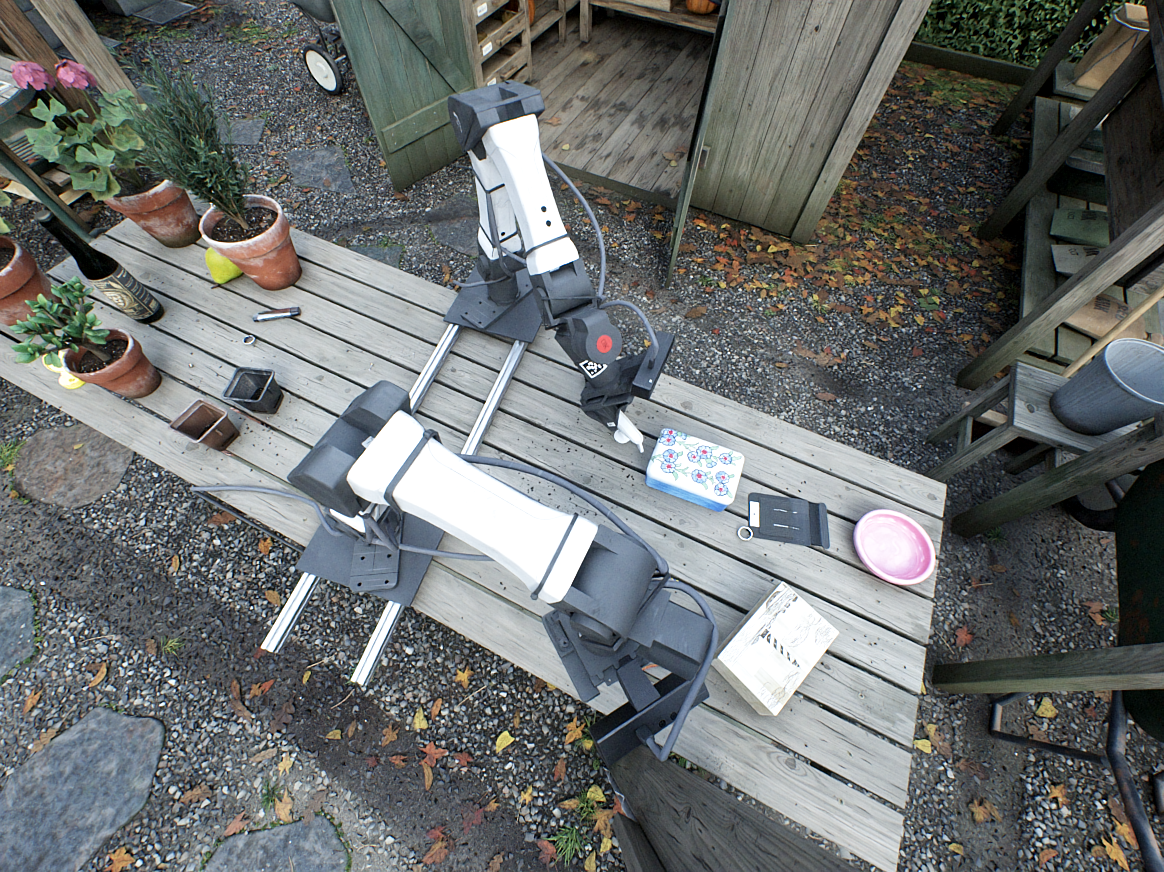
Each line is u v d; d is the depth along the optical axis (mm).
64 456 1716
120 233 1113
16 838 1204
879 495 829
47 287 934
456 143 2536
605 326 643
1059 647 1476
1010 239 2400
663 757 409
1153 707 985
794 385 1934
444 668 1415
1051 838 1251
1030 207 2160
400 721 1348
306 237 1119
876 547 775
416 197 2472
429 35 2093
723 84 1963
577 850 1220
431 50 2137
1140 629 1078
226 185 848
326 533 751
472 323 955
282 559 1564
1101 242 1971
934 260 2299
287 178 2531
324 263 1078
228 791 1262
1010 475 1757
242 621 1467
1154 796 1296
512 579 748
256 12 3445
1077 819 1269
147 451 843
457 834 1228
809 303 2162
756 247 2321
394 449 343
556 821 1248
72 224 1995
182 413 805
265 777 1279
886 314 2124
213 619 1465
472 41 2316
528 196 618
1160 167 1483
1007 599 1539
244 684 1384
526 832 1234
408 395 358
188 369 930
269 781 1271
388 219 2381
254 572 1536
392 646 1443
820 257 2296
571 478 833
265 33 3292
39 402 1828
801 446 873
